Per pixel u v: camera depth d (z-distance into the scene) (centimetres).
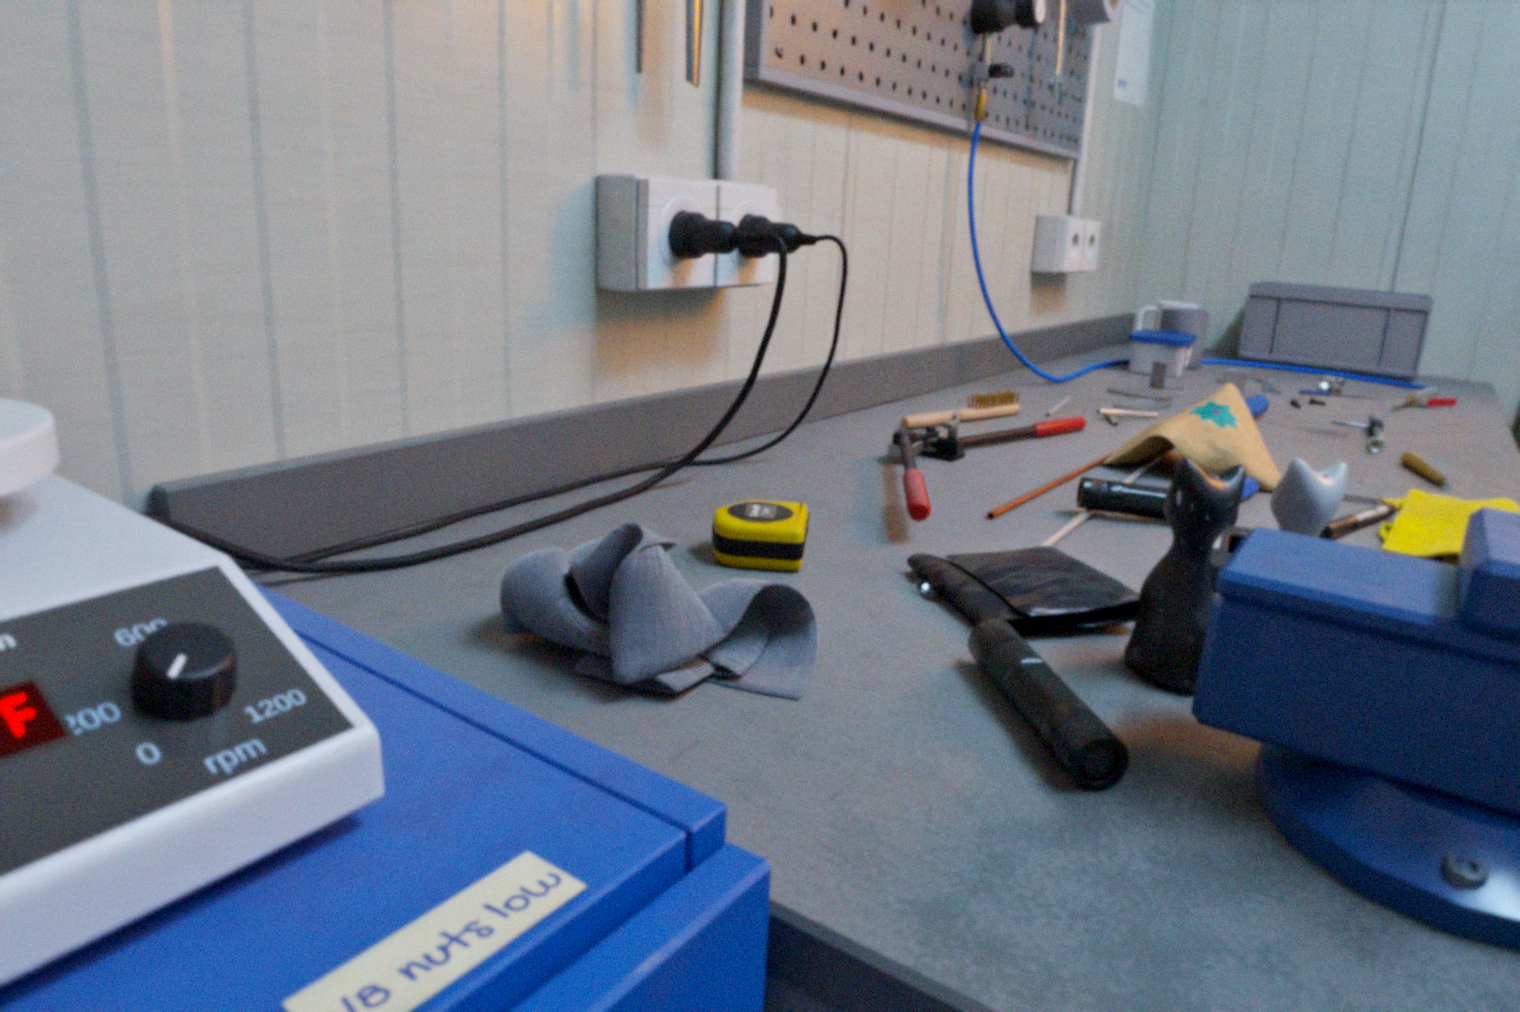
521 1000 22.6
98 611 25.2
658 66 79.9
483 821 27.0
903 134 115.4
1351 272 184.7
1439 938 30.7
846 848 34.6
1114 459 92.4
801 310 104.9
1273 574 36.1
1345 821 34.3
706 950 25.5
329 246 59.7
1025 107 138.8
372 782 25.8
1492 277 171.4
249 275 55.9
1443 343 178.1
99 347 50.1
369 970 21.2
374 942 22.2
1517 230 167.7
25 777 20.8
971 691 46.9
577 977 22.9
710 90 85.7
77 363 49.4
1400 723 33.6
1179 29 193.2
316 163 57.9
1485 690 31.9
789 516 62.9
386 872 24.7
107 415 51.1
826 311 109.1
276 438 59.4
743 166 91.8
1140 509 75.0
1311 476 47.9
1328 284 187.4
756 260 87.1
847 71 99.4
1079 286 180.6
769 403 100.0
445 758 30.0
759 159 93.5
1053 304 170.6
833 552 65.8
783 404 102.2
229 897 23.3
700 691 45.7
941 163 124.9
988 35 120.3
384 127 61.0
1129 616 54.5
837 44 96.9
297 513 59.5
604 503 73.4
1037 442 103.2
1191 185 198.2
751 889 26.8
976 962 29.3
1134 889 32.9
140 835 20.9
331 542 61.9
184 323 53.5
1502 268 170.2
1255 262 194.3
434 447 67.0
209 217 53.4
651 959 23.6
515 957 22.2
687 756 40.1
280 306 57.9
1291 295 172.9
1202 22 190.5
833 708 44.7
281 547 59.1
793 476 84.8
